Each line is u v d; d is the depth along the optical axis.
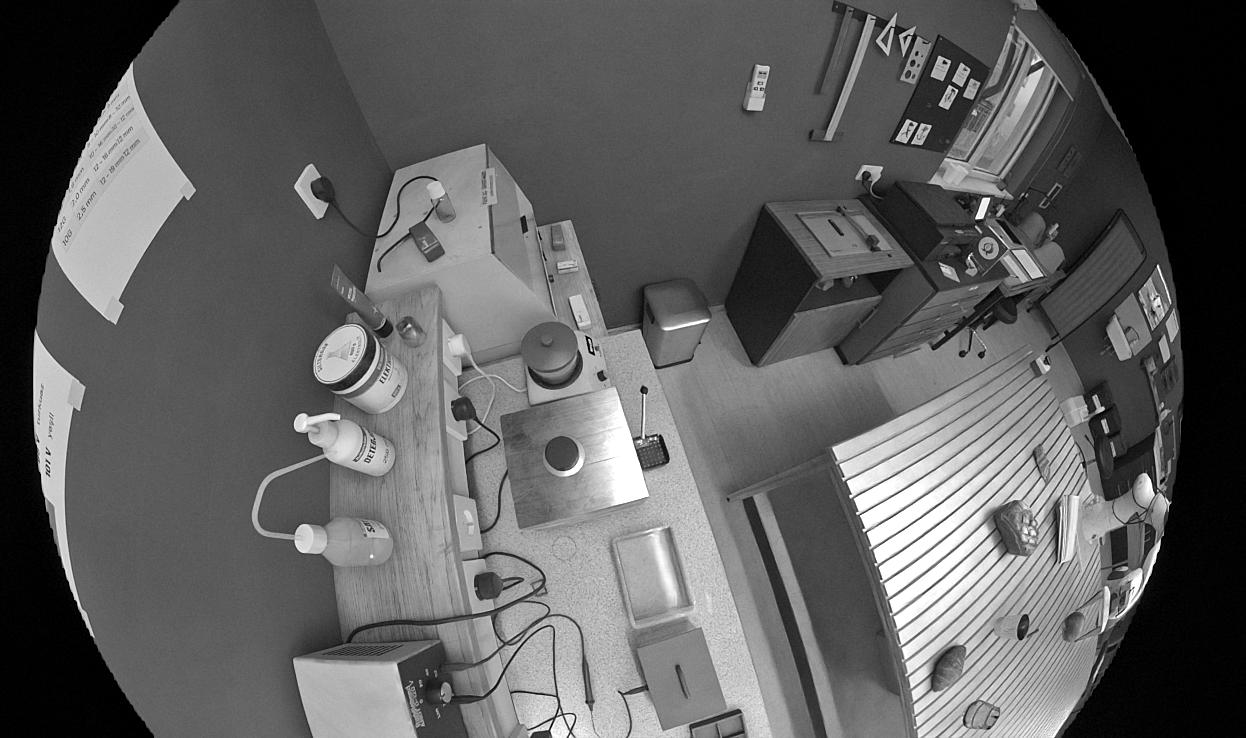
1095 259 1.094
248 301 0.309
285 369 0.369
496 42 0.600
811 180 1.231
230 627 0.173
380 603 0.342
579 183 1.062
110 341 0.110
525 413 0.584
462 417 0.522
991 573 0.529
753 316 1.671
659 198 1.198
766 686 1.145
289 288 0.394
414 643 0.302
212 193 0.232
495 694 0.346
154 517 0.136
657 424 0.776
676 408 1.748
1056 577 0.458
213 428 0.234
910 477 0.669
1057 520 0.534
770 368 1.836
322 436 0.309
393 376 0.441
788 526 1.260
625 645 0.575
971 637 0.470
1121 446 1.013
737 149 1.051
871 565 0.613
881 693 0.892
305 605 0.286
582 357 0.736
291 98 0.357
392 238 0.632
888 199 1.188
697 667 0.481
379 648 0.281
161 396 0.171
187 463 0.191
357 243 0.611
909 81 0.755
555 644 0.578
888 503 0.648
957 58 0.610
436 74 0.625
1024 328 1.970
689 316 1.492
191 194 0.198
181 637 0.112
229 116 0.228
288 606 0.260
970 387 0.766
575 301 0.948
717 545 1.449
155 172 0.134
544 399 0.696
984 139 1.111
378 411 0.450
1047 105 0.689
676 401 1.765
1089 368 1.530
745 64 0.760
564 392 0.701
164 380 0.177
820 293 1.388
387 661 0.232
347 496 0.403
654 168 1.072
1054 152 0.934
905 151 1.102
